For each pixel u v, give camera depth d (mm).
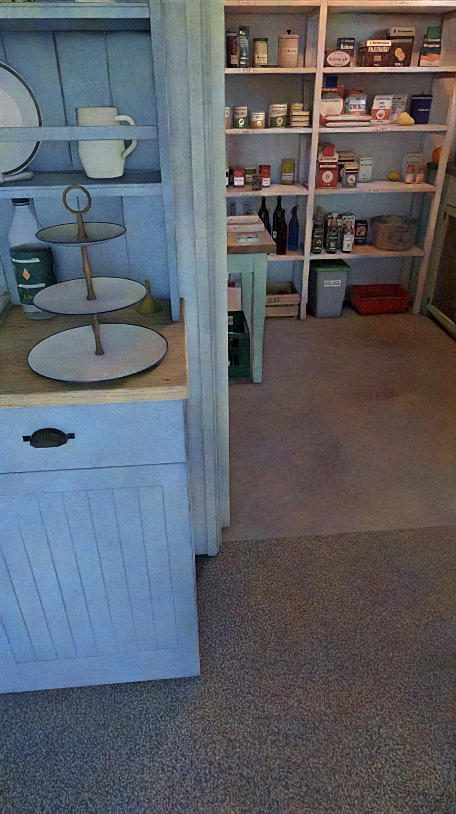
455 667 1399
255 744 1239
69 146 1092
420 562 1708
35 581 1144
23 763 1209
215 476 1583
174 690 1352
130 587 1178
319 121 3020
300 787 1163
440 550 1751
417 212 3475
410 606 1564
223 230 1321
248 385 2730
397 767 1195
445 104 3191
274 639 1474
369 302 3500
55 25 913
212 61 1137
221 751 1227
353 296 3631
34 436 937
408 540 1791
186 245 1226
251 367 2905
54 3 809
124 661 1312
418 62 2974
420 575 1662
